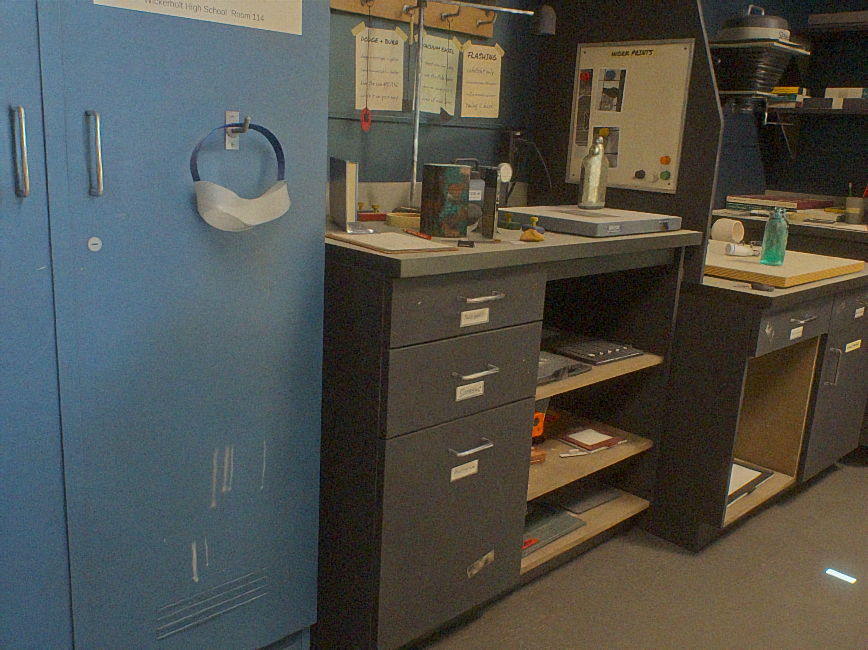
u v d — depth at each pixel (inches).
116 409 48.23
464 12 84.64
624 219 75.64
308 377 58.02
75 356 45.67
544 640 71.39
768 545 90.95
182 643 55.08
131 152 45.68
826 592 81.85
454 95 87.00
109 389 47.66
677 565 85.48
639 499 90.18
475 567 67.89
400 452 58.49
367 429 58.45
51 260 43.83
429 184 65.73
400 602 61.96
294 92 52.34
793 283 84.43
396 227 71.20
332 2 73.05
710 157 81.35
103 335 46.73
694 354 85.31
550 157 95.83
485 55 89.06
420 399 58.83
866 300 101.53
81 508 47.80
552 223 74.10
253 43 49.59
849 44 133.62
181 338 50.28
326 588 65.08
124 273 46.85
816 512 100.03
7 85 40.58
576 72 91.28
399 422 57.77
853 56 133.41
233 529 56.12
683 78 82.24
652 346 87.19
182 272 49.41
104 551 49.58
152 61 45.45
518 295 64.39
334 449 61.81
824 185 139.24
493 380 64.38
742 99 94.63
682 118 82.65
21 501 45.37
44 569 47.13
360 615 62.05
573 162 93.34
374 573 60.17
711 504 86.05
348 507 61.42
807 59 138.12
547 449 84.35
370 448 58.47
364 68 77.88
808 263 94.19
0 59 40.12
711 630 74.28
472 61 87.85
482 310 61.63
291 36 51.34
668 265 84.58
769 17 90.07
